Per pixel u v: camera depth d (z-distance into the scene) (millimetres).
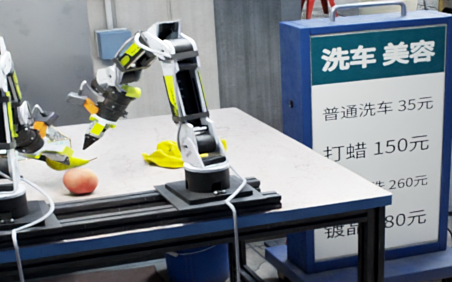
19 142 2181
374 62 2997
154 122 2860
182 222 2017
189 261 3397
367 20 2972
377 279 2250
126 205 2096
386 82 3039
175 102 2028
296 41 2906
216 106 3559
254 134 2691
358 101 3032
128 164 2447
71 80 3331
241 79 3572
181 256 3397
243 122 2826
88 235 1955
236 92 3586
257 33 3522
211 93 3532
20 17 3188
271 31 3538
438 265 3251
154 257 3718
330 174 2311
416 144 3170
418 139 3165
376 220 2193
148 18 3342
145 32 2036
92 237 1952
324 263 3223
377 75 3018
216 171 2033
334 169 2349
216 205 2011
